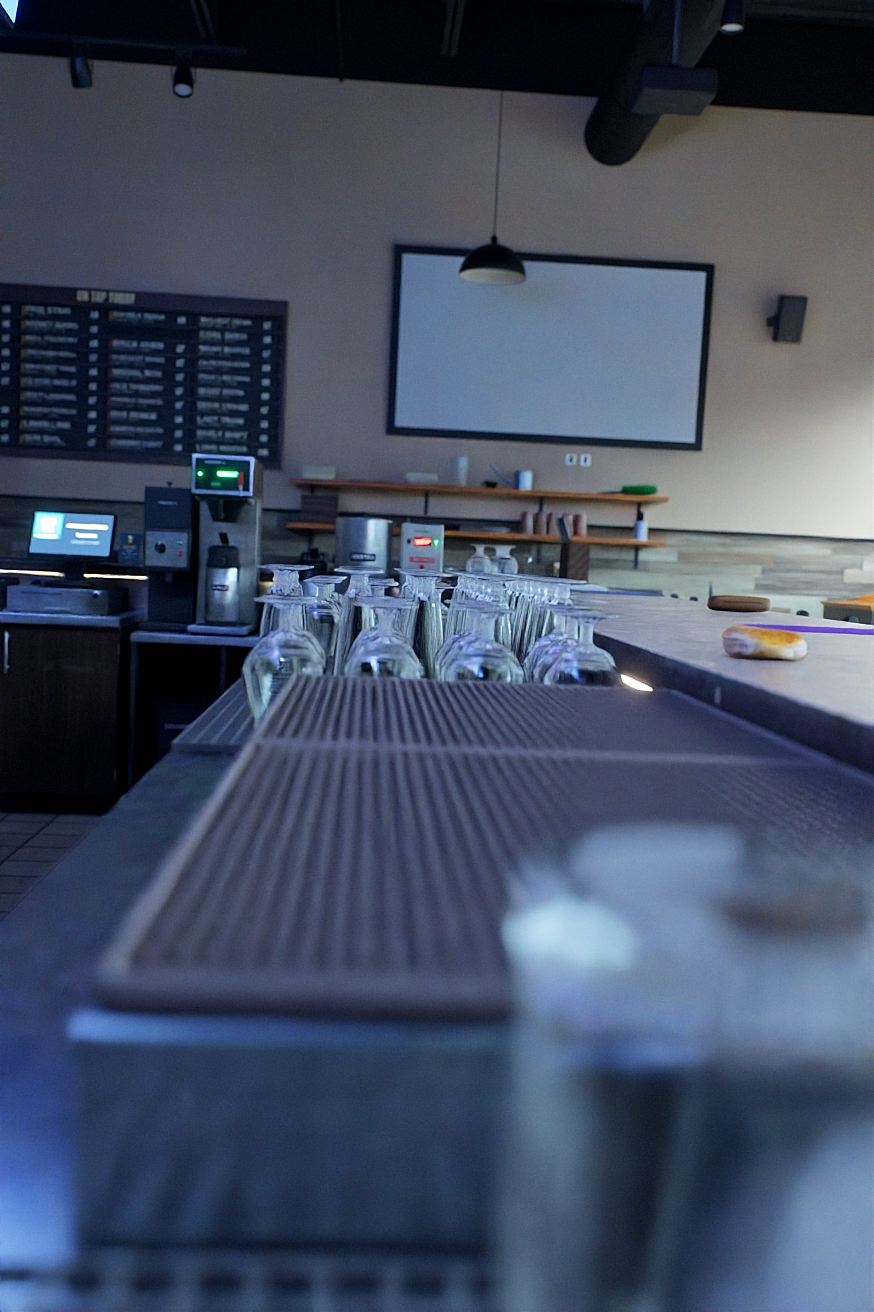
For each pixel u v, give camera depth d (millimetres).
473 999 356
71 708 4944
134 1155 349
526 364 8083
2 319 7871
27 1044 515
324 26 7859
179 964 363
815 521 8333
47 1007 557
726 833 586
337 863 526
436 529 5187
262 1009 353
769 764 812
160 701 5184
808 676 1151
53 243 7880
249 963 366
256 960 385
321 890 452
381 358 8065
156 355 7954
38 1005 559
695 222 8107
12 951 630
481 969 371
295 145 7914
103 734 4961
